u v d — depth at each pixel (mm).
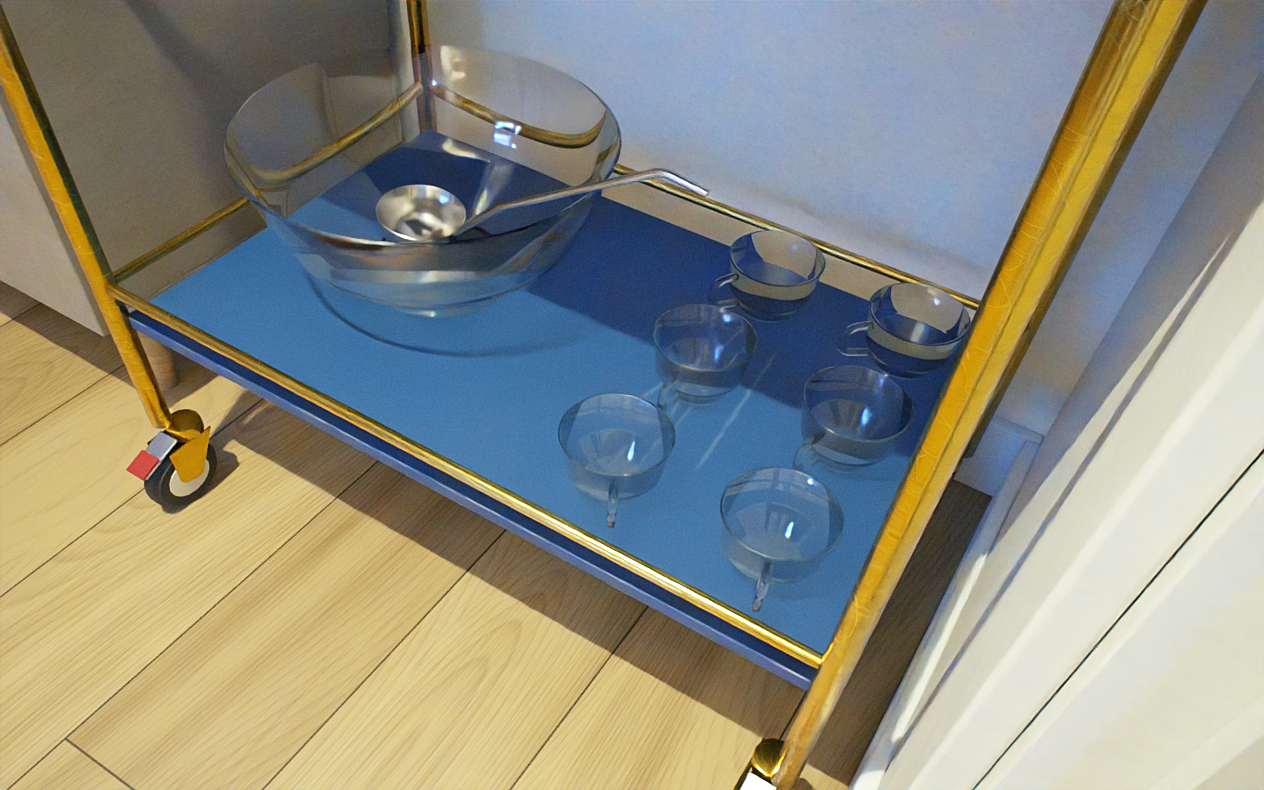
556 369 814
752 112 922
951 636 798
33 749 802
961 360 397
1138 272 825
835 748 842
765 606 666
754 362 833
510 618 912
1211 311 212
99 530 953
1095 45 302
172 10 829
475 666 876
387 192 855
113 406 1065
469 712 845
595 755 825
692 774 819
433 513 990
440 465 687
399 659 876
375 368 802
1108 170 711
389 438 702
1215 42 691
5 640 867
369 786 796
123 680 848
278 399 776
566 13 961
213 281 866
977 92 801
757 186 972
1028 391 957
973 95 804
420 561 950
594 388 801
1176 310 439
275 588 920
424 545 963
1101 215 811
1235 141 591
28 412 1053
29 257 896
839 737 849
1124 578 215
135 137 854
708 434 773
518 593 931
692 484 736
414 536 969
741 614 615
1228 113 715
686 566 685
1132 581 215
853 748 843
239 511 978
